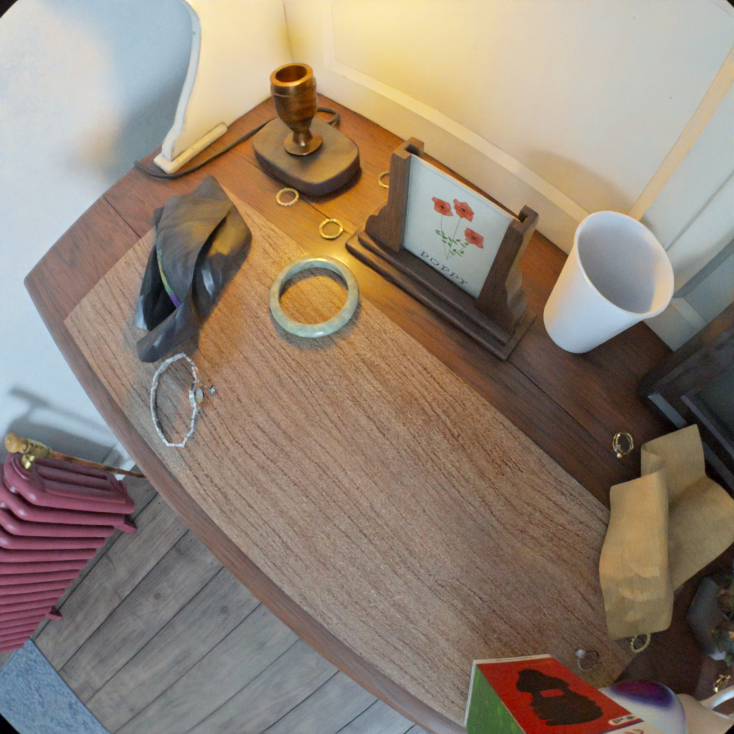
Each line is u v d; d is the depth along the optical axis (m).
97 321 0.390
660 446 0.340
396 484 0.345
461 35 0.291
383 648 0.305
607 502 0.339
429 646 0.305
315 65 0.435
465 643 0.305
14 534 0.719
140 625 1.174
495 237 0.296
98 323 0.389
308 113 0.365
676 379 0.318
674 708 0.195
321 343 0.379
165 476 0.350
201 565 1.247
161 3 0.450
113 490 1.091
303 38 0.404
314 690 1.126
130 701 1.073
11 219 0.512
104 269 0.411
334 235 0.415
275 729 1.074
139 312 0.364
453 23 0.284
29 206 0.530
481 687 0.259
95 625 1.161
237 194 0.433
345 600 0.318
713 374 0.287
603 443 0.354
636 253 0.313
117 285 0.401
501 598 0.316
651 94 0.216
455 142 0.399
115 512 1.052
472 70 0.317
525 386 0.370
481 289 0.343
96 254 0.418
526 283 0.399
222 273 0.380
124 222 0.429
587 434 0.357
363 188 0.431
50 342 0.758
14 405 0.750
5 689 0.999
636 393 0.367
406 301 0.394
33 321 0.685
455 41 0.301
